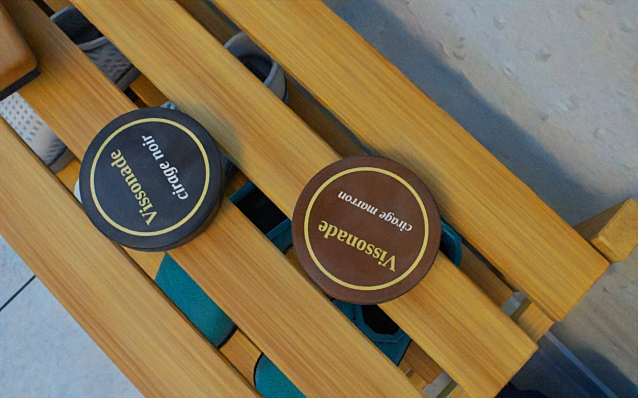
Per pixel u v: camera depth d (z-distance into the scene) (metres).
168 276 0.513
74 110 0.376
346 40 0.383
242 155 0.369
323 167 0.367
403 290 0.332
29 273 0.858
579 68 0.338
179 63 0.381
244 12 0.388
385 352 0.486
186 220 0.341
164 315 0.351
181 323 0.350
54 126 0.374
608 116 0.350
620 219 0.349
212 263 0.356
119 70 0.563
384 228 0.339
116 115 0.375
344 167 0.346
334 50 0.382
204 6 0.608
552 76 0.363
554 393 0.819
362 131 0.371
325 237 0.338
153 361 0.345
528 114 0.418
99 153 0.349
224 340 0.534
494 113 0.454
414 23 0.444
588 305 0.599
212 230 0.360
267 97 0.376
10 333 0.841
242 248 0.358
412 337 0.348
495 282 0.551
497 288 0.550
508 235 0.358
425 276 0.354
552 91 0.375
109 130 0.351
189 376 0.344
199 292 0.507
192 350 0.346
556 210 0.496
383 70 0.379
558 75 0.358
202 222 0.341
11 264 0.860
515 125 0.443
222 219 0.361
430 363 0.538
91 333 0.349
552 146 0.425
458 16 0.393
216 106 0.375
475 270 0.554
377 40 0.514
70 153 0.566
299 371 0.344
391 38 0.491
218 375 0.344
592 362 0.728
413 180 0.344
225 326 0.517
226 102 0.376
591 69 0.331
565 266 0.354
